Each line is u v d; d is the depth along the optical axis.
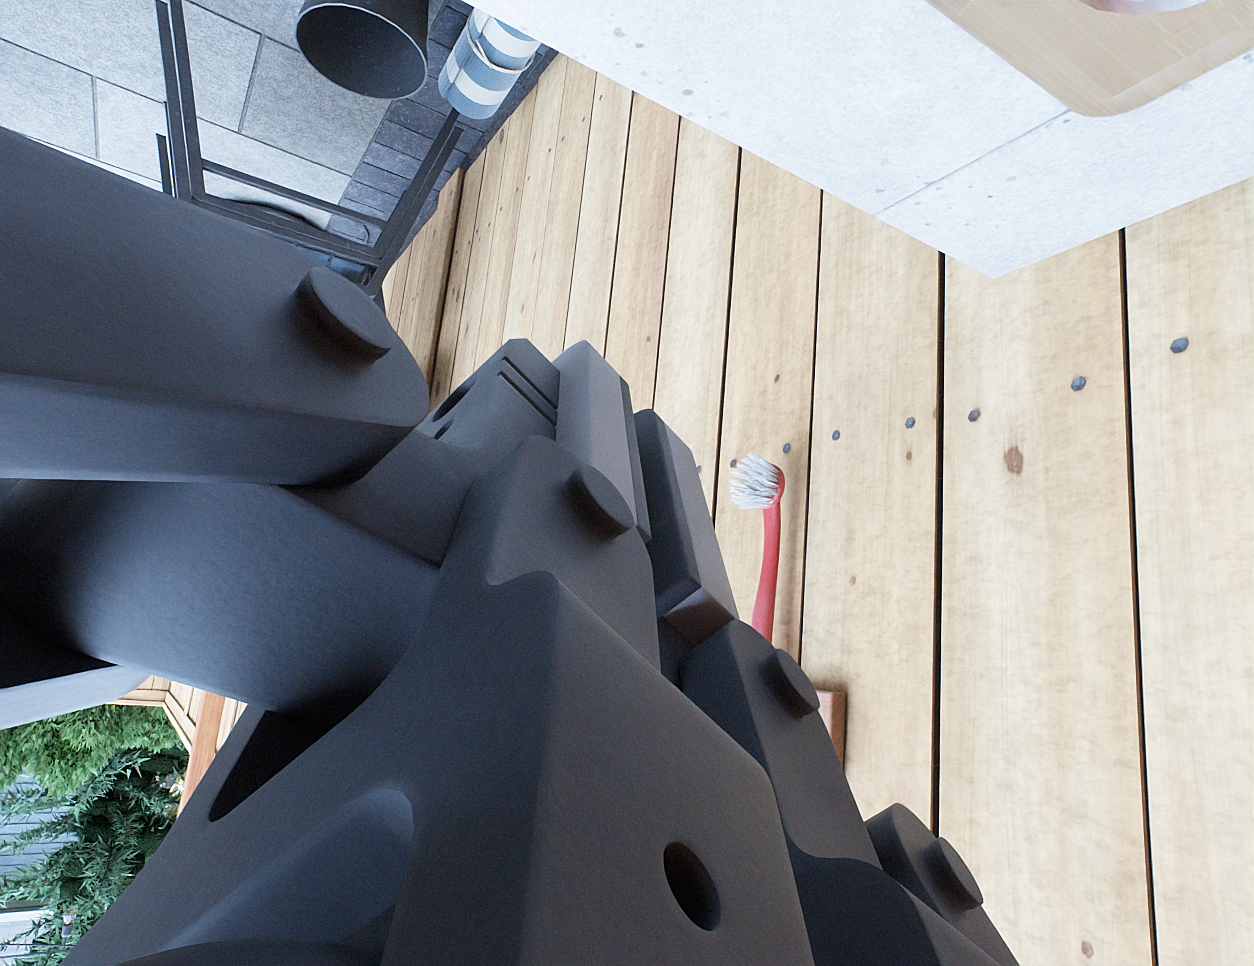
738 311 0.907
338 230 2.445
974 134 0.421
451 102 1.659
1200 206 0.507
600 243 1.251
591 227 1.292
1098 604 0.510
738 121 0.428
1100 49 0.359
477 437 0.060
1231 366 0.475
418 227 2.380
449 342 1.843
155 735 8.088
